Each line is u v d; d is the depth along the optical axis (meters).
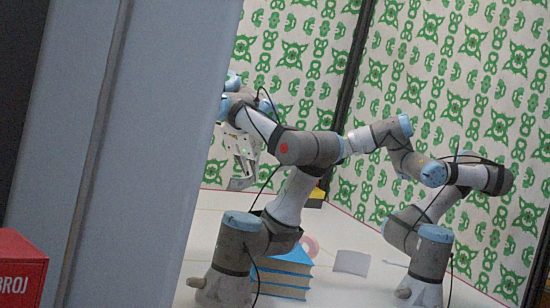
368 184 4.235
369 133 3.477
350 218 4.264
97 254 2.558
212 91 2.319
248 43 4.104
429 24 4.070
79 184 2.621
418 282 3.467
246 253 3.125
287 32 4.167
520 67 3.763
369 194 4.227
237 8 2.280
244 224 3.106
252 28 4.096
